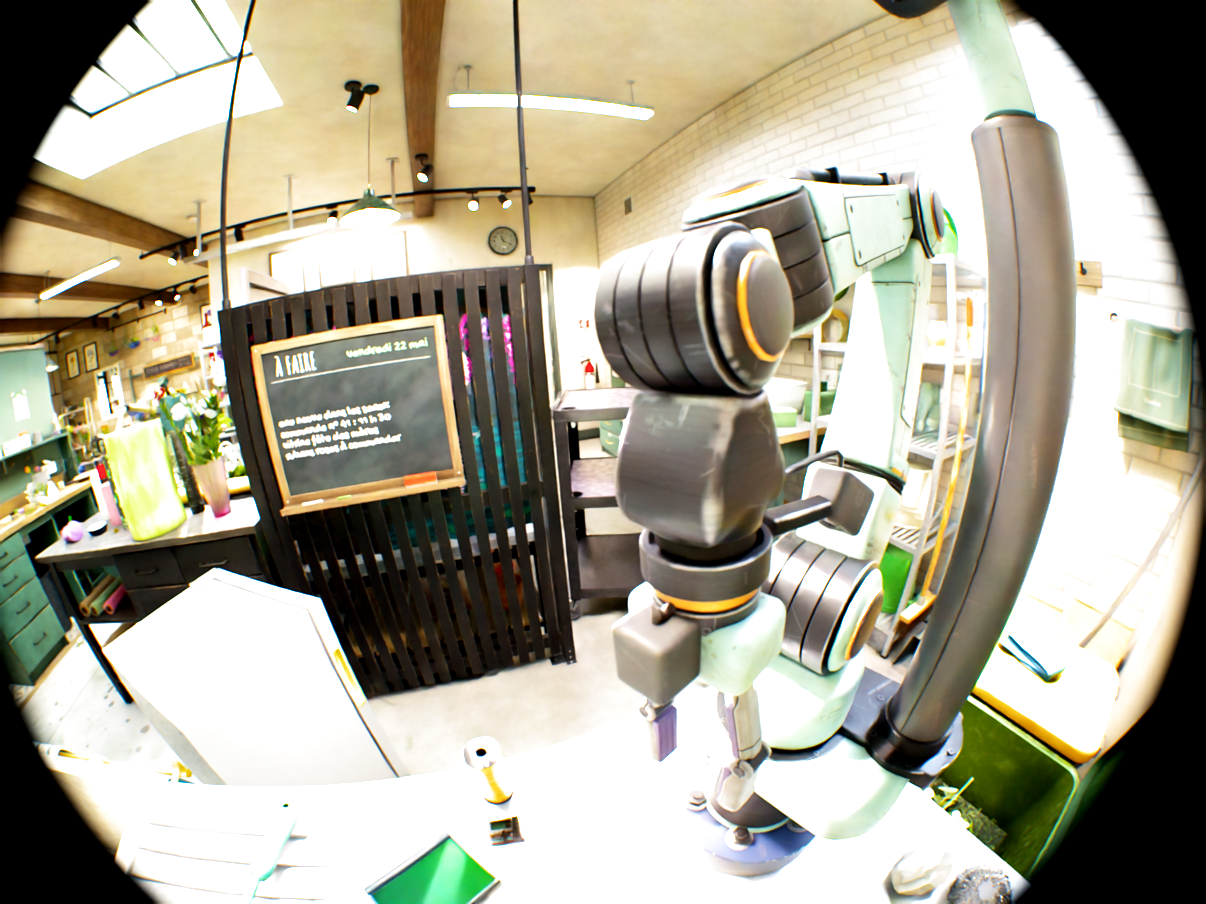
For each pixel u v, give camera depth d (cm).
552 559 155.4
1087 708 35.7
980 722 52.6
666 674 11.6
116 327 394.4
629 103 200.1
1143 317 50.9
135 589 100.9
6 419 112.1
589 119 252.3
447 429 128.5
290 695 67.4
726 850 25.0
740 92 203.7
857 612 19.4
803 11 111.3
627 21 138.1
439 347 121.3
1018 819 34.6
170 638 60.0
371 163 270.1
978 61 8.8
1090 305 70.7
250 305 99.4
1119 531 67.3
